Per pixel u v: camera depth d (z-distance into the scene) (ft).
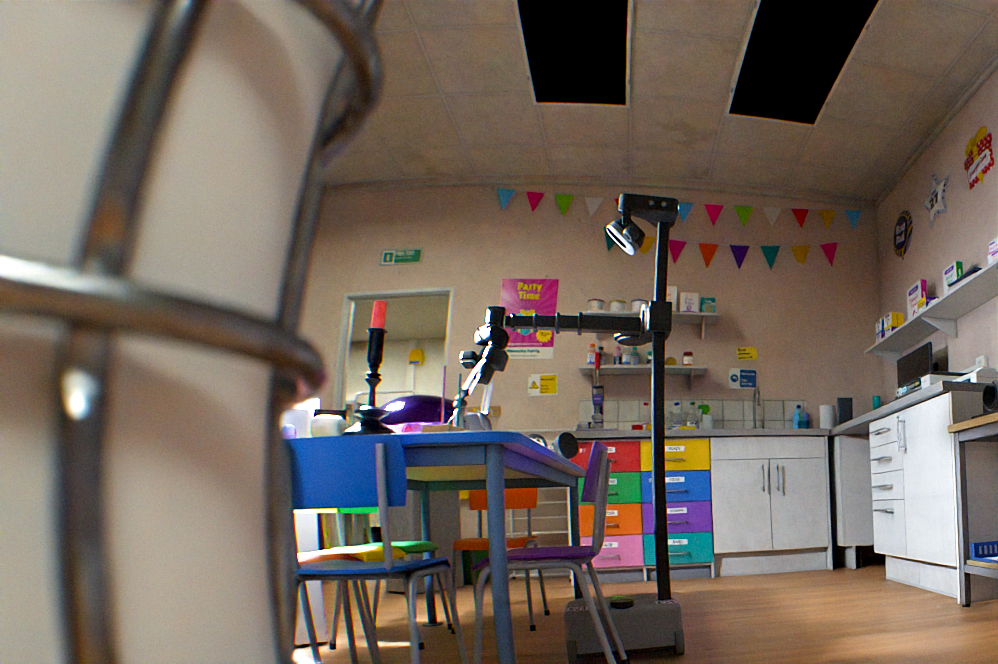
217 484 0.637
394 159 9.667
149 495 0.497
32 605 0.317
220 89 0.516
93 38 0.305
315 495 2.726
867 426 11.347
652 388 5.608
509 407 11.656
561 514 12.061
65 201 0.330
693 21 8.002
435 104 8.417
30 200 0.288
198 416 0.591
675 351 13.175
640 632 5.149
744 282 13.853
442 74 7.686
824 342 14.602
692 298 12.891
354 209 10.001
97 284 0.357
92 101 0.330
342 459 2.770
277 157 0.694
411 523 8.691
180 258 0.520
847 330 14.849
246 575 0.707
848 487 12.498
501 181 11.439
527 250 11.811
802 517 12.289
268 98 0.623
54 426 0.341
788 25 8.162
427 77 7.621
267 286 0.752
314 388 0.879
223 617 0.629
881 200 14.758
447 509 9.503
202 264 0.565
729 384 13.642
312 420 3.025
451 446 3.317
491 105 8.979
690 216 13.352
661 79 9.408
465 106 8.768
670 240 13.111
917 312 11.623
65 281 0.317
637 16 7.633
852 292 14.938
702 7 7.704
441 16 6.360
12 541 0.300
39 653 0.318
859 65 9.656
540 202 11.908
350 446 2.784
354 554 4.142
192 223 0.531
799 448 12.318
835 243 14.750
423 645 5.109
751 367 13.871
